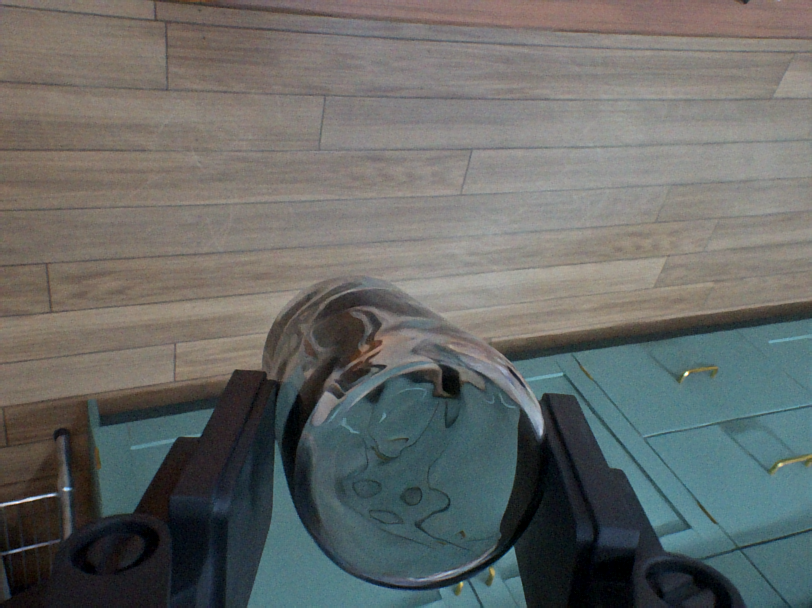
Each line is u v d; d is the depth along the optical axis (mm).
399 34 1358
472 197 1653
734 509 1629
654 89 1678
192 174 1360
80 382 1535
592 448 114
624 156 1764
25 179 1255
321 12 330
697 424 1829
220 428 111
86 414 1589
